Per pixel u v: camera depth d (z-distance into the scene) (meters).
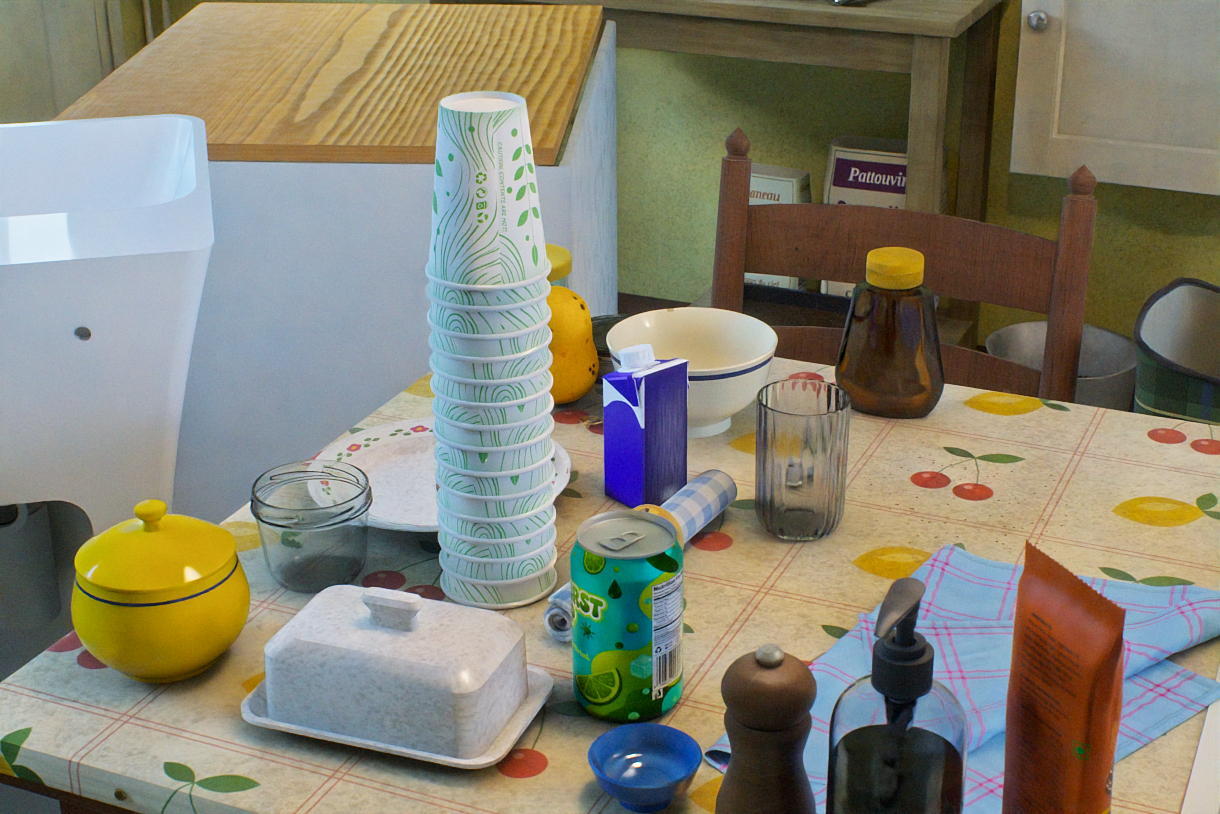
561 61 2.536
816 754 1.110
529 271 1.191
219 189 2.208
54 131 1.959
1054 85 2.944
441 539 1.283
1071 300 1.682
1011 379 1.741
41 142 1.955
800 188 3.270
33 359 1.600
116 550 1.168
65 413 1.624
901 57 2.834
